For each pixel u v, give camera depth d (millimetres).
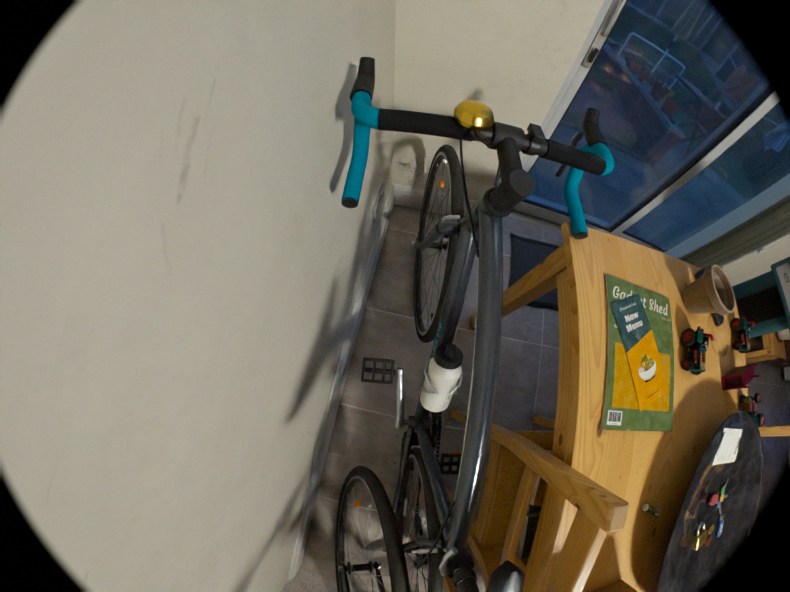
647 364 327
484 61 549
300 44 215
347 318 900
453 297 485
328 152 404
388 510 476
